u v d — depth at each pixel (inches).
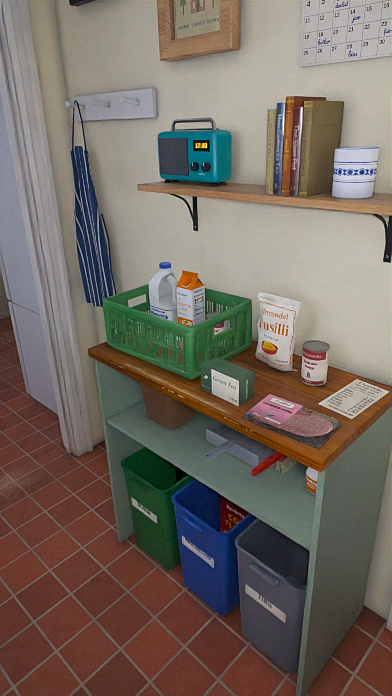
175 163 58.12
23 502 87.39
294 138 44.45
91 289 86.02
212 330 54.54
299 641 55.88
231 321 57.12
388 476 57.07
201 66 56.92
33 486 91.27
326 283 54.50
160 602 68.16
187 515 62.38
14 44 68.58
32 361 111.77
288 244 56.41
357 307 52.74
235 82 54.38
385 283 49.59
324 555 47.74
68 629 64.85
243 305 57.59
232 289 65.08
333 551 49.51
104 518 83.22
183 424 66.10
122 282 82.82
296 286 57.54
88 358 94.86
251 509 51.38
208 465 58.20
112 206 77.86
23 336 110.73
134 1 60.88
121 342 61.32
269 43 50.02
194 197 64.31
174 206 67.78
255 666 59.72
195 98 59.06
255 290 62.27
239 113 55.33
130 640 63.21
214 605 66.03
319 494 43.01
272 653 59.63
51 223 80.42
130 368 57.49
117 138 71.63
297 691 55.79
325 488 42.78
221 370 49.83
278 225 56.53
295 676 58.51
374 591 64.67
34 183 76.50
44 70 73.32
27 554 76.58
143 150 68.53
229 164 55.65
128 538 79.00
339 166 43.25
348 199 43.50
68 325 88.41
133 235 76.46
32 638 63.83
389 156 45.27
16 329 112.60
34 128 74.01
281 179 47.03
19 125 73.18
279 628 56.45
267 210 56.94
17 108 72.02
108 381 66.51
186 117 61.03
